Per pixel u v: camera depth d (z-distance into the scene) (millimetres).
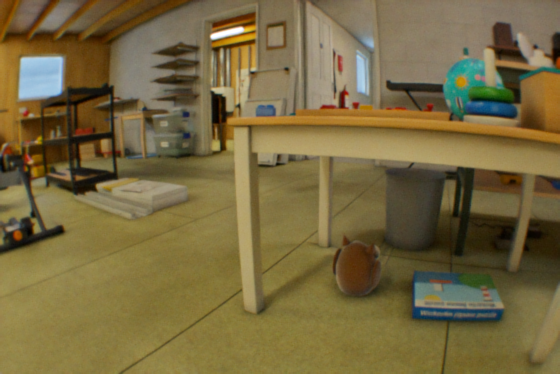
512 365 439
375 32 2864
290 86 3290
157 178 2672
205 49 3995
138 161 3964
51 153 4396
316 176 2657
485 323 615
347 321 718
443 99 2701
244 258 733
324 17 3820
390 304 777
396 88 2560
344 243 861
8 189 2253
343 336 659
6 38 2993
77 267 927
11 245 954
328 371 544
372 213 1605
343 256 846
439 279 792
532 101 427
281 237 1303
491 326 596
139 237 1265
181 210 1689
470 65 607
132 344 587
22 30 3146
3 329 477
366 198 1912
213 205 1793
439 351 556
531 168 406
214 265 1038
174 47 3794
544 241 1031
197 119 4261
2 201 1776
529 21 1997
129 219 1507
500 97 422
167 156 4420
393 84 2541
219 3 3713
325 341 645
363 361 565
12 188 2301
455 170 2780
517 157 417
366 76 7040
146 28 4524
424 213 1070
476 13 2291
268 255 1127
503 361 462
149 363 534
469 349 537
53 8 2656
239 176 691
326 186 1139
